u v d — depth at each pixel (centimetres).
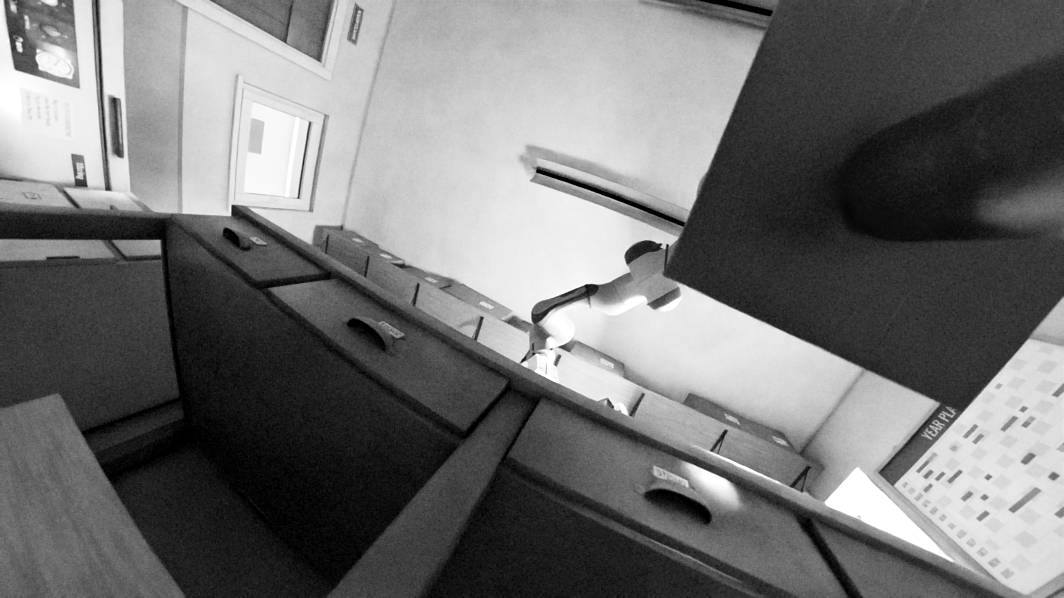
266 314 40.7
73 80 71.9
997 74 16.2
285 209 214.4
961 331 19.5
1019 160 10.0
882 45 18.2
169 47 117.0
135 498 54.0
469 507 24.3
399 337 43.9
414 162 231.0
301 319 38.8
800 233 22.8
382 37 218.4
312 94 191.4
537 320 95.9
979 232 13.3
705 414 159.4
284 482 50.8
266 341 42.2
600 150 184.7
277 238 60.3
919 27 17.2
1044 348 82.0
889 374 21.9
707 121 160.7
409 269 218.2
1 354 44.3
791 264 23.4
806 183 21.9
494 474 29.2
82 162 80.1
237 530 58.1
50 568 14.3
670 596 26.2
